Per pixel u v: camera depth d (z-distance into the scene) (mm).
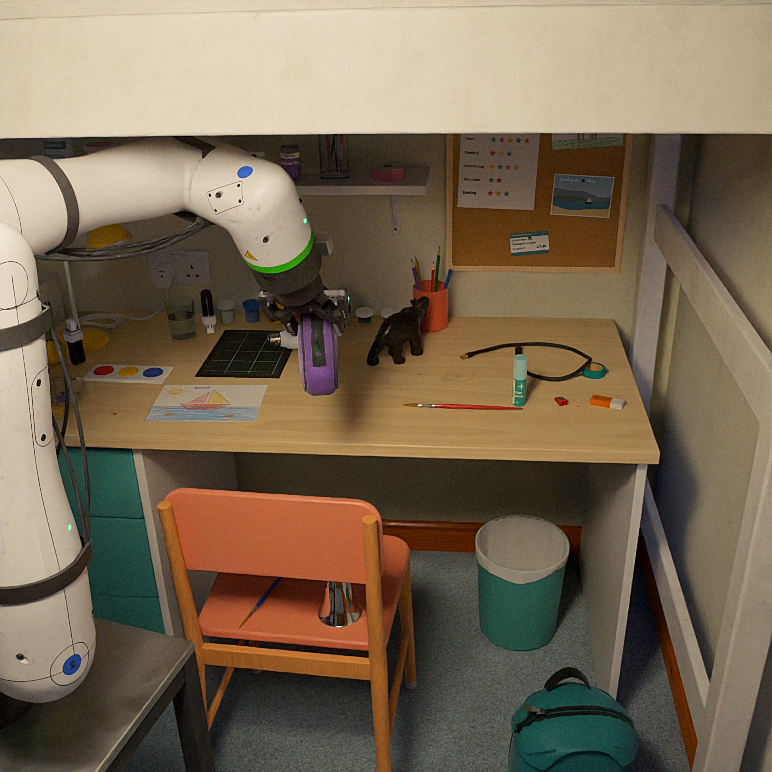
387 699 1538
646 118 934
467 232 2006
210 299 1973
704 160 1825
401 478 2336
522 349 1894
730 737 1298
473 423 1610
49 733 1067
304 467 2350
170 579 1810
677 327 2044
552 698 1550
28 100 990
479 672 2002
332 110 963
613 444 1531
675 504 2024
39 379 818
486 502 2343
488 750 1805
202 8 954
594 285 2048
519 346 1871
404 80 942
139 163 1089
